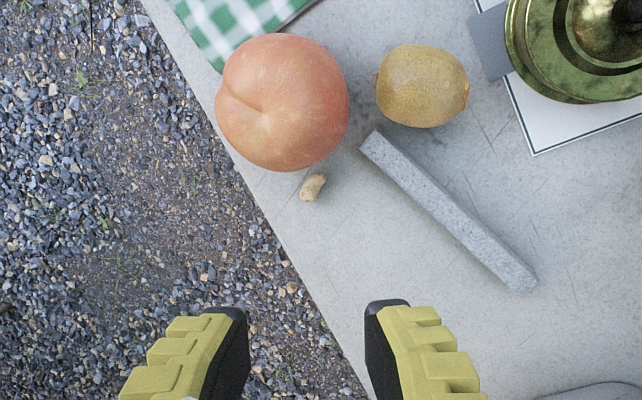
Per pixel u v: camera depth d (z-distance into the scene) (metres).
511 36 0.264
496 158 0.293
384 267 0.338
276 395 1.389
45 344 1.577
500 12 0.265
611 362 0.318
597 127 0.272
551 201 0.293
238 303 1.321
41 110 1.275
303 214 0.341
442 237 0.319
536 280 0.295
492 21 0.267
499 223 0.306
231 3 0.296
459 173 0.302
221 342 0.116
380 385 0.113
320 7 0.290
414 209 0.318
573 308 0.312
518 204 0.299
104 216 1.341
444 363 0.100
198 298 1.351
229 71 0.248
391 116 0.269
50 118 1.275
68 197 1.354
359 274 0.345
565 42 0.261
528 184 0.293
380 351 0.111
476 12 0.269
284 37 0.251
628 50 0.211
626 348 0.312
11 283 1.529
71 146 1.294
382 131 0.301
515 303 0.321
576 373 0.327
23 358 1.634
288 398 1.378
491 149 0.292
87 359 1.554
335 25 0.291
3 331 1.608
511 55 0.268
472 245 0.298
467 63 0.279
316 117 0.245
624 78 0.226
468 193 0.305
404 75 0.251
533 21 0.228
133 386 0.097
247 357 0.131
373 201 0.323
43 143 1.311
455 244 0.318
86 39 1.174
